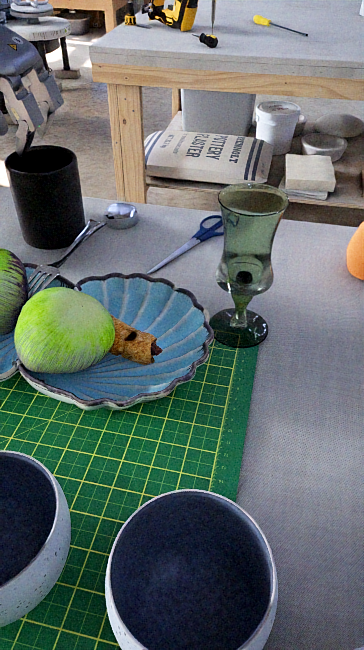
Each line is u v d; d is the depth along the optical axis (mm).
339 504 388
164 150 2188
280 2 2387
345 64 1614
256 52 1691
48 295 409
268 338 531
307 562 355
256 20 2014
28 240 662
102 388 461
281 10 2239
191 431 436
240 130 2565
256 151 2190
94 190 2672
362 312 565
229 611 318
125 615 303
